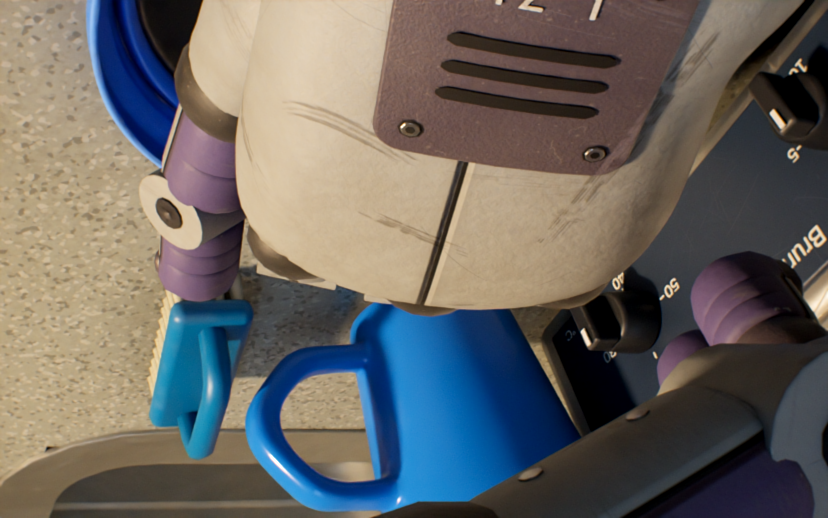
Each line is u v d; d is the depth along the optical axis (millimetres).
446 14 127
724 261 158
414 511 86
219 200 209
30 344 444
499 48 130
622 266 177
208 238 218
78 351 456
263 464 413
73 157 363
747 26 130
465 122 142
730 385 96
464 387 424
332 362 446
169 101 338
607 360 449
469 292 177
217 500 1002
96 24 280
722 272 155
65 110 345
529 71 133
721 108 424
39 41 320
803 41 360
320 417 552
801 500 88
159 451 537
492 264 168
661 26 126
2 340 437
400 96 140
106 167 371
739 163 386
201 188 205
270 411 418
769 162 372
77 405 490
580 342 467
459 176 152
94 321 441
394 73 137
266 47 149
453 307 184
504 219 159
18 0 306
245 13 154
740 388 94
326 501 405
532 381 436
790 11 134
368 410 449
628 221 162
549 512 84
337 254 172
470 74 135
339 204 161
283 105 151
